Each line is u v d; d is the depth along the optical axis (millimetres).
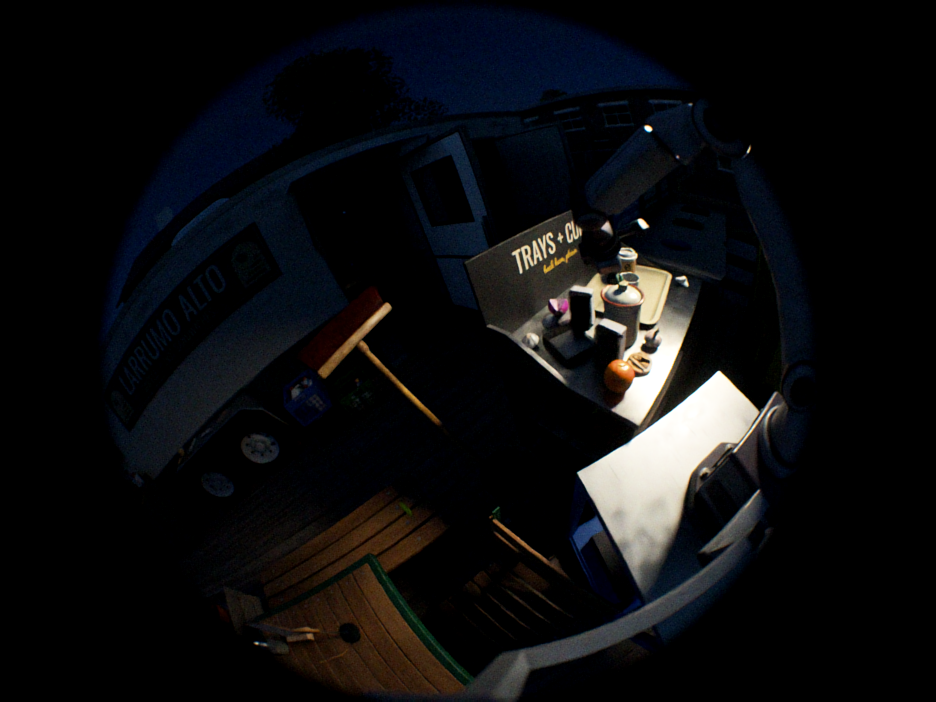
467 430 1779
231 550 1288
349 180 2906
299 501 1651
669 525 314
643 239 1100
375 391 2201
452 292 2601
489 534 1178
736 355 1266
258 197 1339
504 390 1947
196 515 1580
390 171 2363
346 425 2146
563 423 925
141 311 939
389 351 2904
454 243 2073
